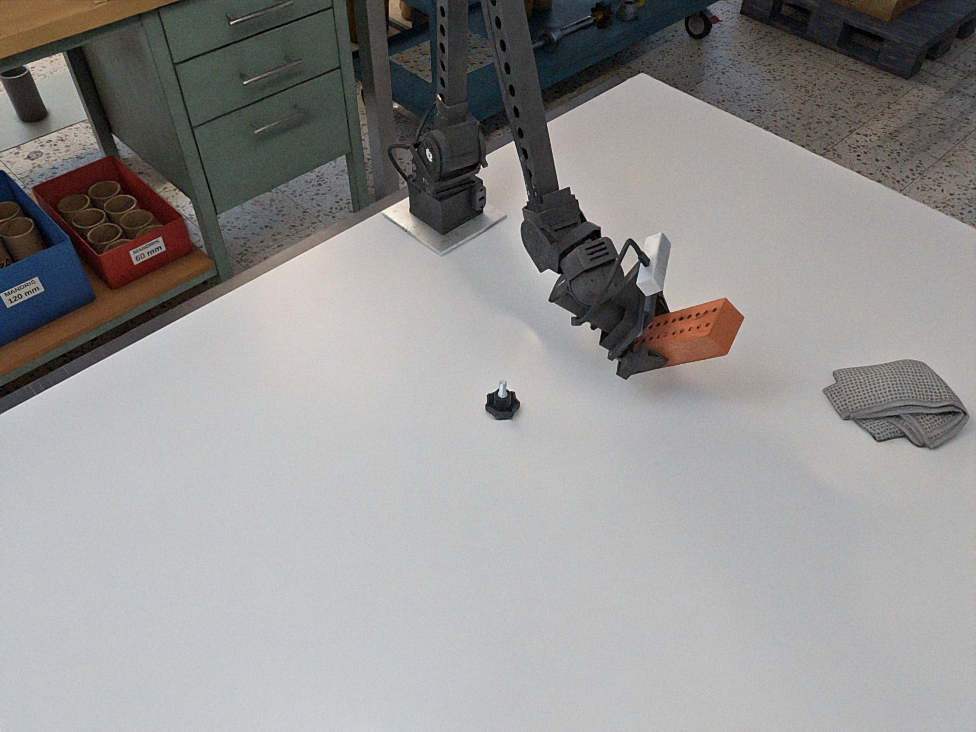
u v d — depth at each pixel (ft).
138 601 3.130
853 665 2.997
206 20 6.068
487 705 2.884
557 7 10.647
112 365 3.944
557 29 9.674
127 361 3.963
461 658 2.996
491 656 3.003
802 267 4.494
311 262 4.470
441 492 3.480
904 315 4.247
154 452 3.601
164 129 6.951
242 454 3.600
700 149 5.262
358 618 3.095
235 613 3.103
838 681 2.957
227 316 4.180
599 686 2.934
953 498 3.492
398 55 9.719
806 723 2.856
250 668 2.962
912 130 9.977
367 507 3.425
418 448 3.634
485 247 4.575
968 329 4.184
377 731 2.820
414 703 2.885
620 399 3.840
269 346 4.042
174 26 5.923
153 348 4.023
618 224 4.729
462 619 3.098
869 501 3.476
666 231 4.691
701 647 3.036
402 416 3.755
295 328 4.128
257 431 3.686
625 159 5.175
